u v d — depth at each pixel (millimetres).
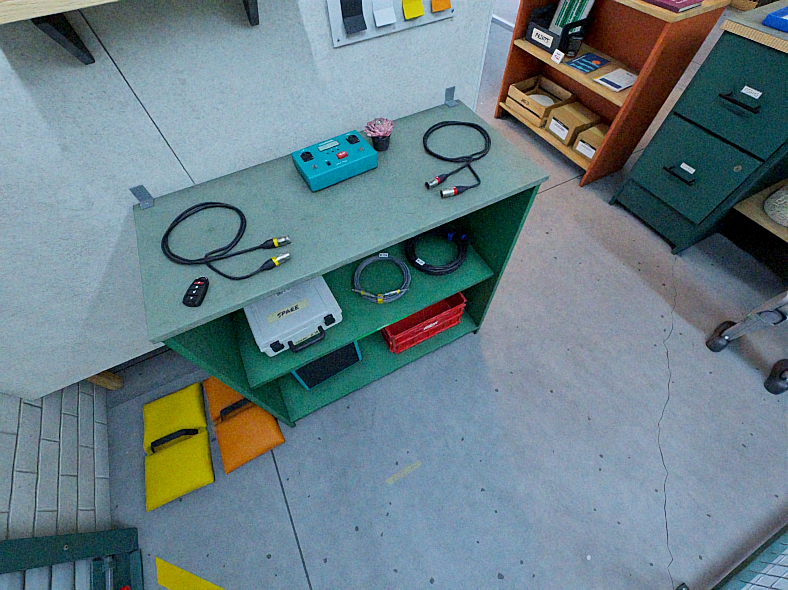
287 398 1358
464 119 937
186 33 618
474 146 870
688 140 1484
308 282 1063
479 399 1403
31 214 721
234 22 637
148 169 760
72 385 1320
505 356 1500
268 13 650
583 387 1414
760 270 1693
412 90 911
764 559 1041
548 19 2036
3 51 535
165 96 674
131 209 809
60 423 1196
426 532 1167
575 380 1431
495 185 787
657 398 1378
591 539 1139
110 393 1478
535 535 1151
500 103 2396
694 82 1385
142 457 1332
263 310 1013
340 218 748
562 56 1865
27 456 1036
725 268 1707
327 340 1060
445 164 835
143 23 583
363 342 1478
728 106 1320
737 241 1797
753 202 1514
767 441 1279
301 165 782
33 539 868
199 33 626
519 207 916
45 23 459
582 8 1873
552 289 1679
